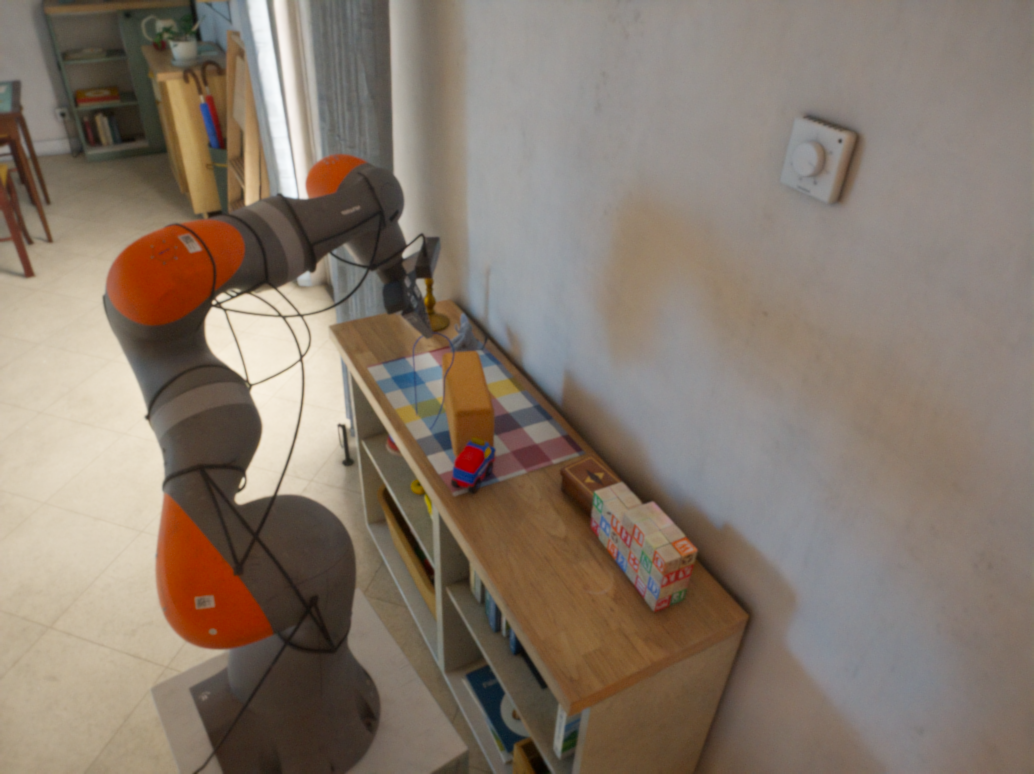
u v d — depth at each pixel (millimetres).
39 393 3000
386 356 1821
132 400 2986
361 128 1901
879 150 824
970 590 861
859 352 919
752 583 1225
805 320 984
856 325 913
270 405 2992
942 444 848
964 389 806
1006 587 819
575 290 1493
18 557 2305
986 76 703
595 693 1106
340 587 960
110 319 1034
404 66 1988
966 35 709
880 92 805
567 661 1144
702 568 1306
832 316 942
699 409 1234
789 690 1207
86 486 2575
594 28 1222
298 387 3100
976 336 779
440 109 1851
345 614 1004
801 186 911
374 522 2370
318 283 3836
